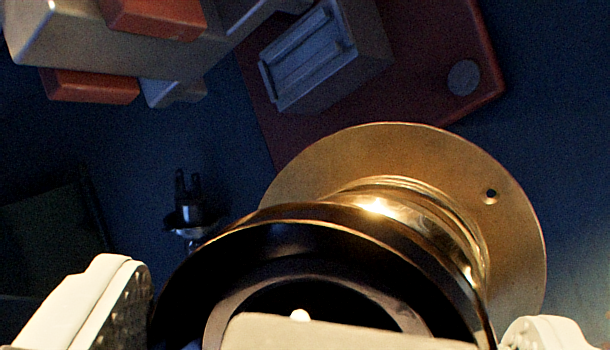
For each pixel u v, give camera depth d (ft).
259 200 1.451
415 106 1.110
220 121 1.478
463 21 1.023
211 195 1.552
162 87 0.982
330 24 1.053
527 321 0.464
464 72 1.024
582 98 0.969
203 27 0.787
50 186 2.030
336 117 1.221
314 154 0.714
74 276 0.440
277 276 0.490
